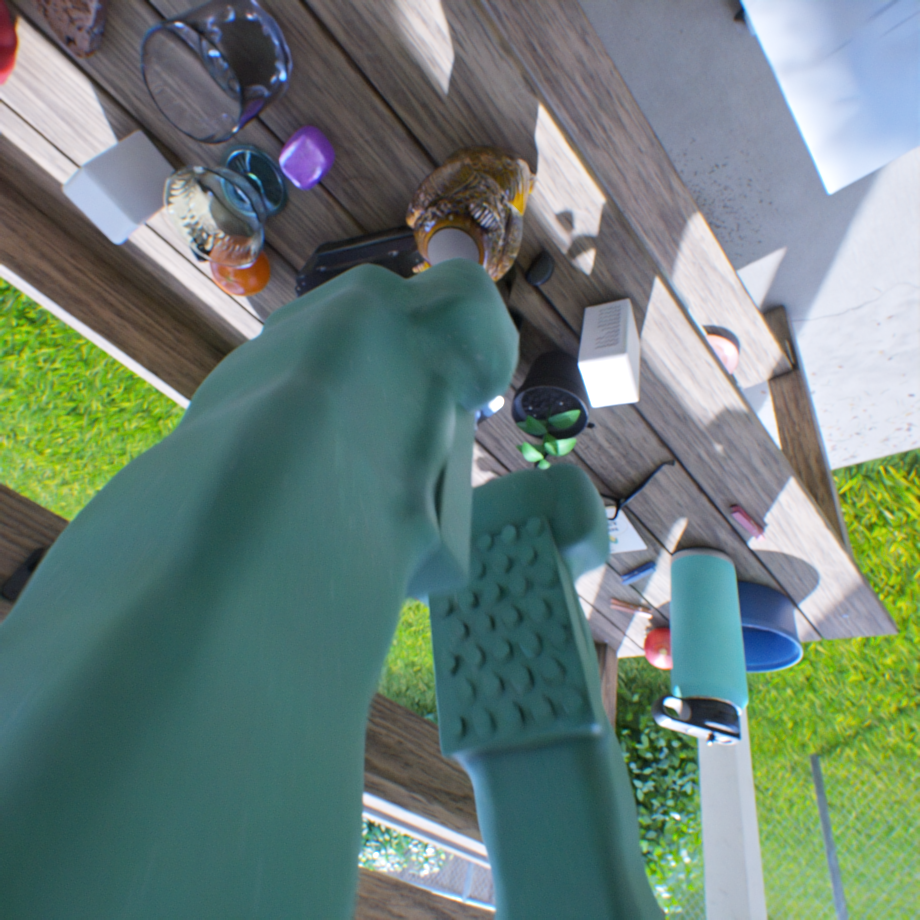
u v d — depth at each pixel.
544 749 0.071
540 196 0.496
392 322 0.055
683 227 1.065
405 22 0.423
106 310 0.671
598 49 0.891
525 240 0.531
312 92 0.477
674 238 1.085
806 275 1.320
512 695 0.073
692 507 0.760
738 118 1.121
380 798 0.563
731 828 1.223
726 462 0.682
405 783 0.757
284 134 0.511
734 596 0.775
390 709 0.777
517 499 0.085
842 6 0.446
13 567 0.529
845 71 0.475
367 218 0.554
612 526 0.830
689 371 0.596
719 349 1.237
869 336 1.393
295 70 0.467
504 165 0.428
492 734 0.071
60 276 0.645
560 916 0.063
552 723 0.069
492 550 0.085
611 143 0.987
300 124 0.500
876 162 0.518
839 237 1.240
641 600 0.978
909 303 1.310
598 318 0.540
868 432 1.609
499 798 0.071
